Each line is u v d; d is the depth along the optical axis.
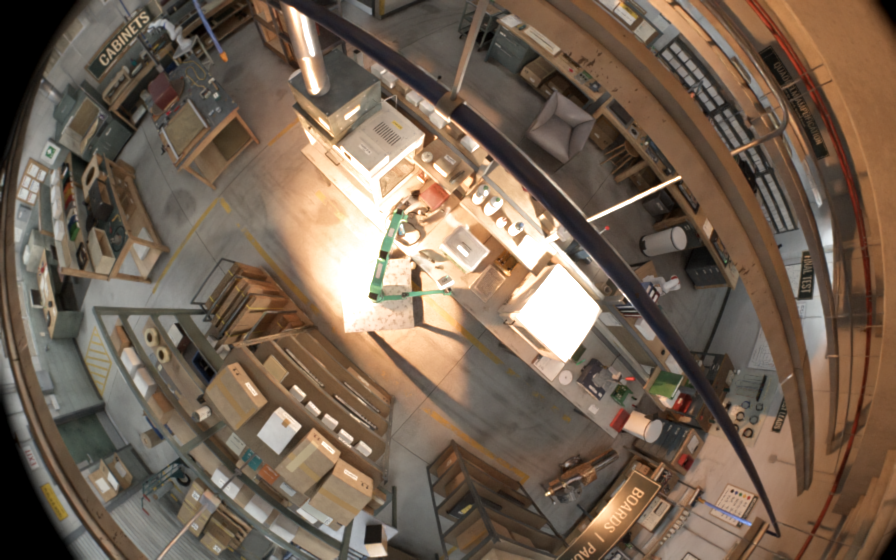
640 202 4.333
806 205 0.880
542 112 3.169
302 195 3.092
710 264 3.896
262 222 2.938
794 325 0.679
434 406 3.257
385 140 1.890
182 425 1.122
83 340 1.692
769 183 2.886
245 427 1.284
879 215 0.208
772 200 3.042
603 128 3.933
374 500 2.621
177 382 1.430
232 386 1.194
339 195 3.209
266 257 2.924
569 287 2.187
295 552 0.968
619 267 0.305
